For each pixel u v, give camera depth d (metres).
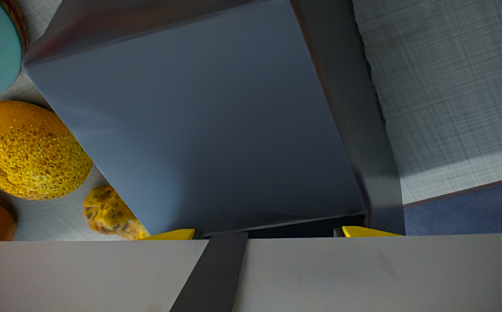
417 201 0.397
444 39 0.304
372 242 0.078
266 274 0.068
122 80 0.190
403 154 0.366
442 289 0.062
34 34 0.329
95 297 0.063
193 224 0.242
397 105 0.339
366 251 0.075
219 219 0.238
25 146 0.351
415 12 0.294
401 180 0.383
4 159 0.355
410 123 0.347
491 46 0.303
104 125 0.205
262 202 0.228
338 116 0.201
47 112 0.360
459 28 0.298
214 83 0.188
